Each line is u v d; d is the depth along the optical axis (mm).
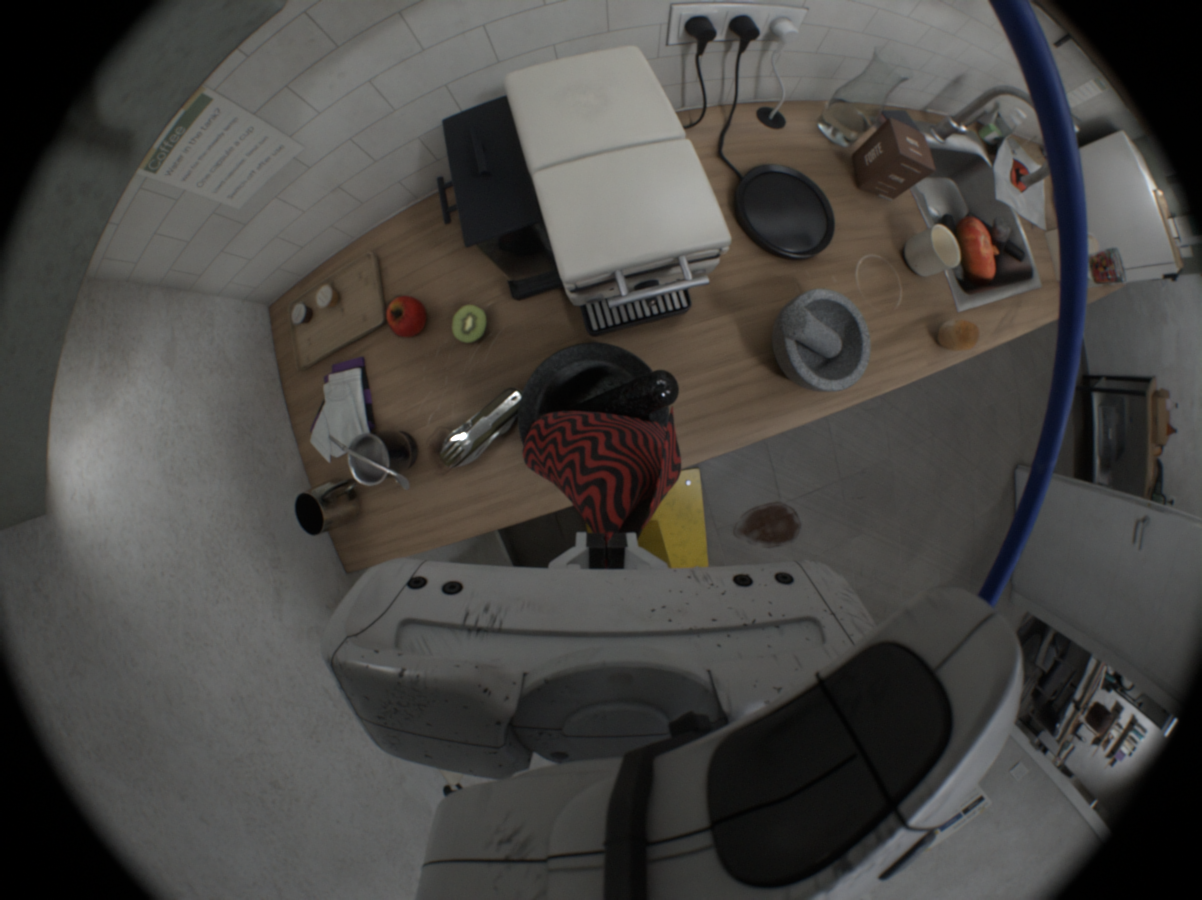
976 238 517
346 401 589
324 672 496
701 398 583
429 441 613
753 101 494
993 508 1451
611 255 301
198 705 229
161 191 167
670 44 339
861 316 464
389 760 519
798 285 549
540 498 616
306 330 592
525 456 472
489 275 571
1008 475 1419
